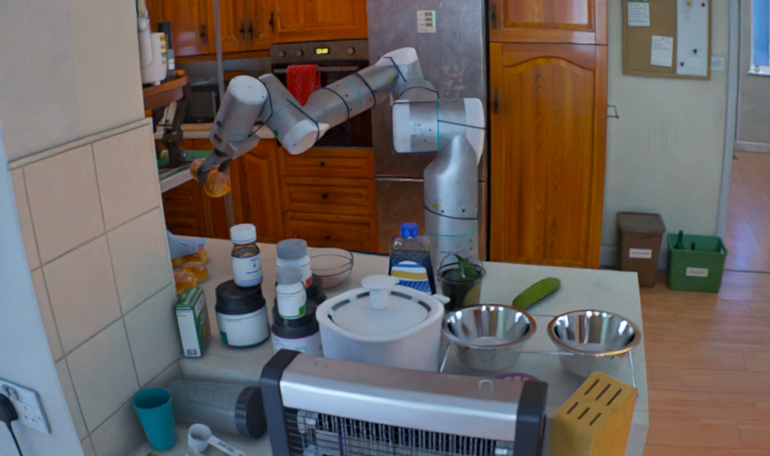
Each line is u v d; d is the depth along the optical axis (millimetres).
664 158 3530
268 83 1571
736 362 2629
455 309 1160
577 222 3225
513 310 1145
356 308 1069
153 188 1088
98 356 961
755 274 3545
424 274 1170
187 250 1647
